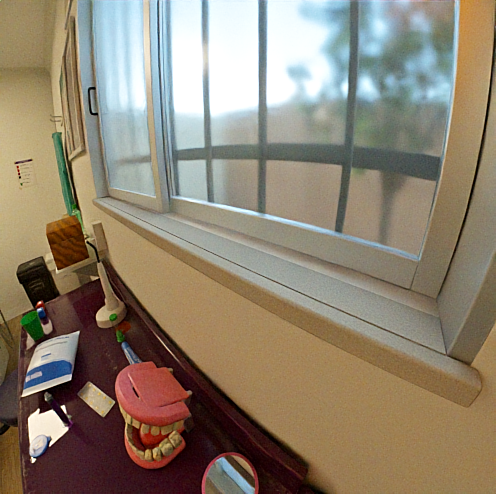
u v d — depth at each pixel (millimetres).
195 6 262
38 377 369
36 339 525
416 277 185
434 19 110
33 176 1714
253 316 263
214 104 304
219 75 280
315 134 221
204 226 385
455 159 134
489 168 103
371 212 207
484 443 105
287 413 282
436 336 138
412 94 146
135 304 629
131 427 348
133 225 425
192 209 414
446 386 110
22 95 1392
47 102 1624
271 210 296
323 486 284
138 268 556
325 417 230
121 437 346
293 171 255
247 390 339
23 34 901
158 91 370
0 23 692
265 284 214
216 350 367
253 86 251
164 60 351
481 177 115
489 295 94
